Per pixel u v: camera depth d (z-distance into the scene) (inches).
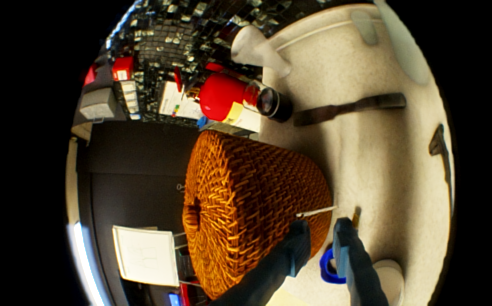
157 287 89.43
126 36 5.99
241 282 3.68
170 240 72.08
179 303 98.43
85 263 22.37
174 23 8.84
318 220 8.36
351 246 3.82
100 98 11.89
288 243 4.97
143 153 75.70
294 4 7.97
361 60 7.38
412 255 4.76
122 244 55.97
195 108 32.92
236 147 6.28
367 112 7.74
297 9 8.45
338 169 9.67
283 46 13.28
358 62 7.62
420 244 4.33
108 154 56.56
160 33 9.39
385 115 6.68
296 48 12.07
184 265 96.70
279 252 4.79
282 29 11.33
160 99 26.29
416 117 4.61
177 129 90.12
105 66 7.37
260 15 9.90
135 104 24.02
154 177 89.95
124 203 73.91
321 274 9.49
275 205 6.16
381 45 5.53
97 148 48.49
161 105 28.25
